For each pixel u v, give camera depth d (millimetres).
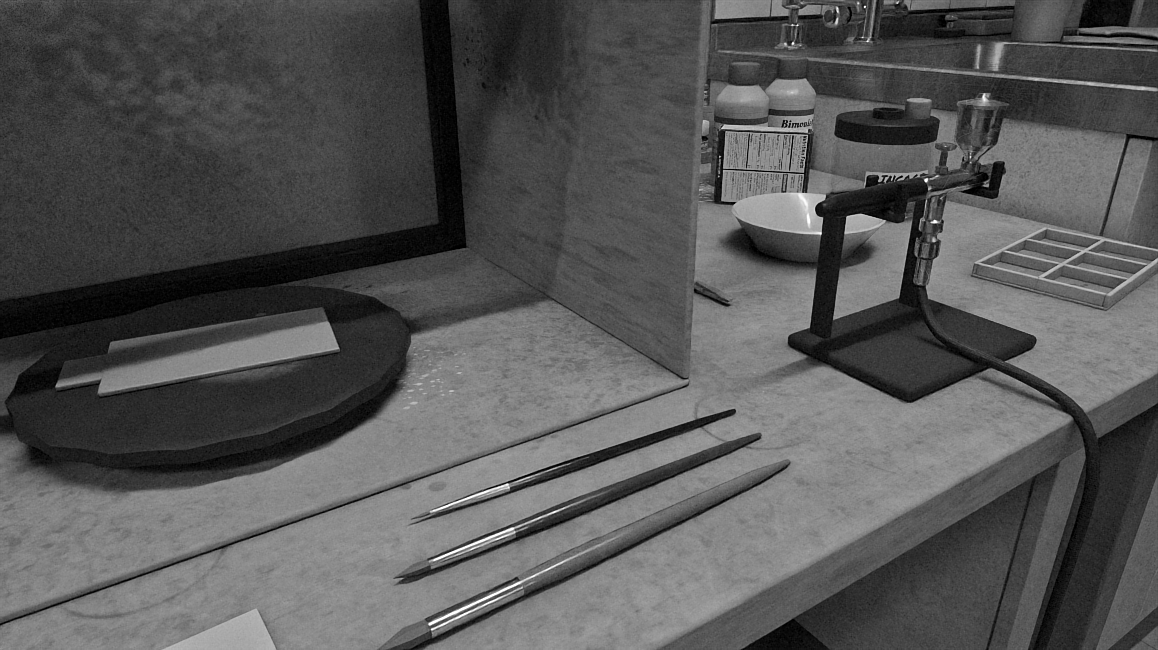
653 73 373
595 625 260
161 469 339
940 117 755
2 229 457
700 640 265
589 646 252
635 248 419
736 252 617
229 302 463
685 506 308
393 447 353
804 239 568
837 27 1099
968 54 1074
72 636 258
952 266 580
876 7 1020
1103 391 402
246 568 288
